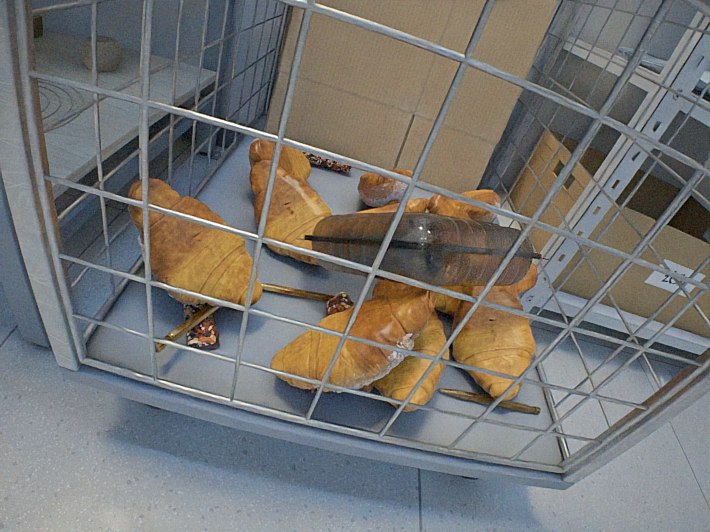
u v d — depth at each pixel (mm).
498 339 463
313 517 444
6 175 215
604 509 549
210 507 418
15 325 500
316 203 539
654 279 707
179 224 386
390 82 758
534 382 310
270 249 560
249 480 455
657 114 492
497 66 738
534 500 535
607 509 550
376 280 577
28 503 355
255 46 890
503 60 732
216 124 199
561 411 684
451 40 719
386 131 801
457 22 704
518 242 229
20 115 194
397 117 788
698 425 758
